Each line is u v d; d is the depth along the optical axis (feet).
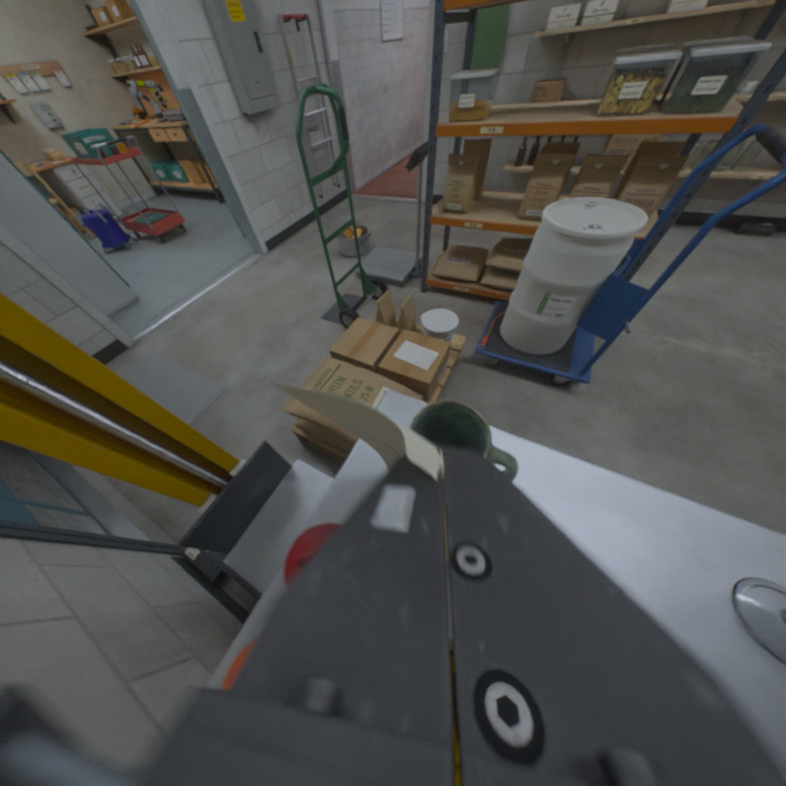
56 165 10.917
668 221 3.981
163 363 6.291
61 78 11.373
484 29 6.894
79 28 11.388
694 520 0.985
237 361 6.125
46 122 11.409
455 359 4.889
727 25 5.525
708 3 5.454
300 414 3.592
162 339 6.922
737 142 2.940
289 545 3.287
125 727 1.372
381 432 0.524
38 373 1.611
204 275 8.864
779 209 6.900
